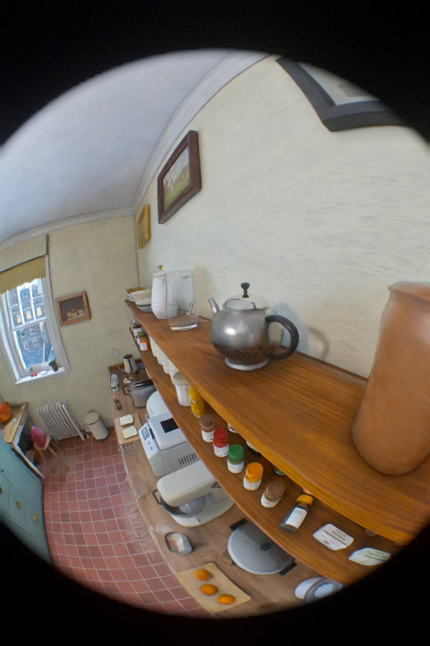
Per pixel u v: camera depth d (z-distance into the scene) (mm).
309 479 118
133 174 972
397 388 88
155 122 435
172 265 958
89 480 1251
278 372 316
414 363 72
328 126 111
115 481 1348
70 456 1497
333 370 294
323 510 232
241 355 294
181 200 631
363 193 161
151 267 1402
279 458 153
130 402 1496
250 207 393
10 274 1028
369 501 65
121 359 2155
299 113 139
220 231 527
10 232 765
